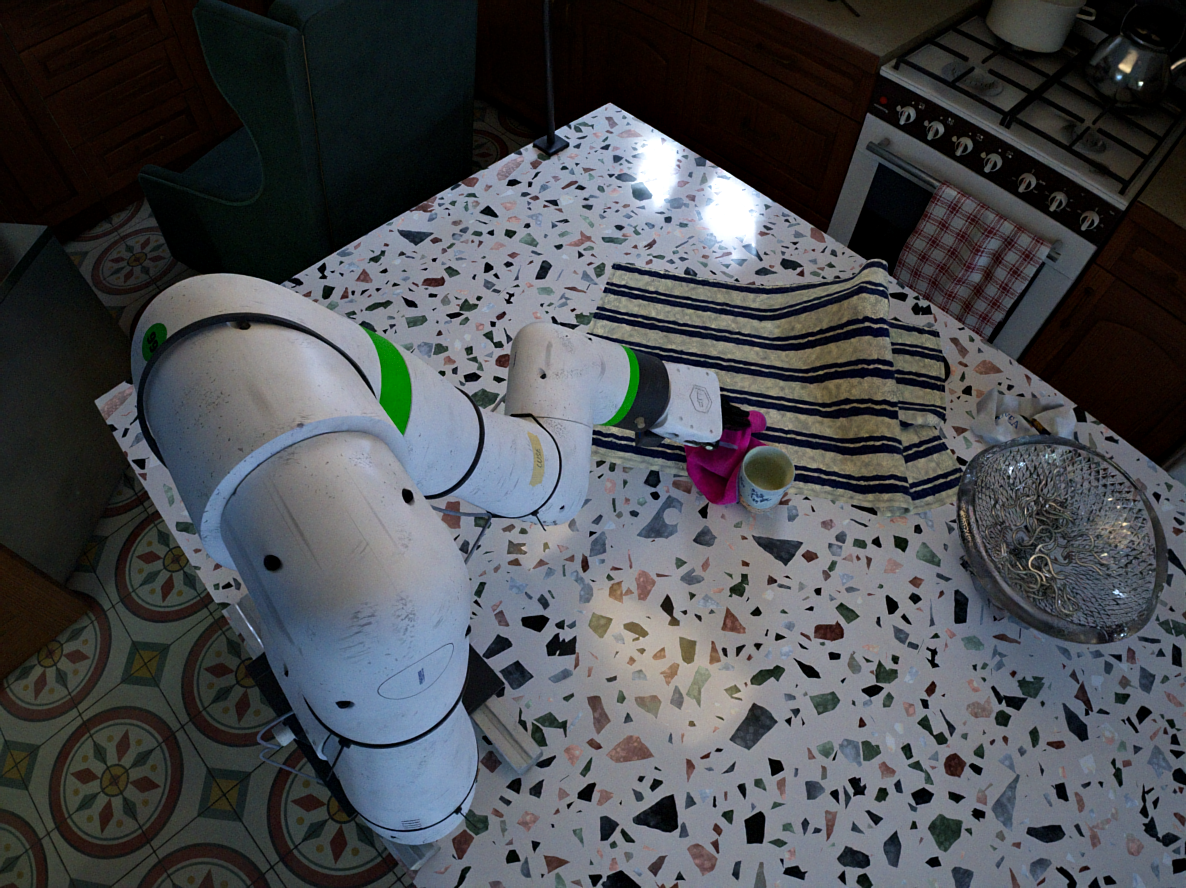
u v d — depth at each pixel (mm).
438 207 1475
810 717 934
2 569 1427
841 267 1392
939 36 1541
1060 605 865
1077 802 863
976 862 829
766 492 1010
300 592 316
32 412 1568
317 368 382
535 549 1065
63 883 1366
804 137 1791
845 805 873
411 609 314
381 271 1373
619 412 863
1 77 1918
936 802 871
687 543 1072
